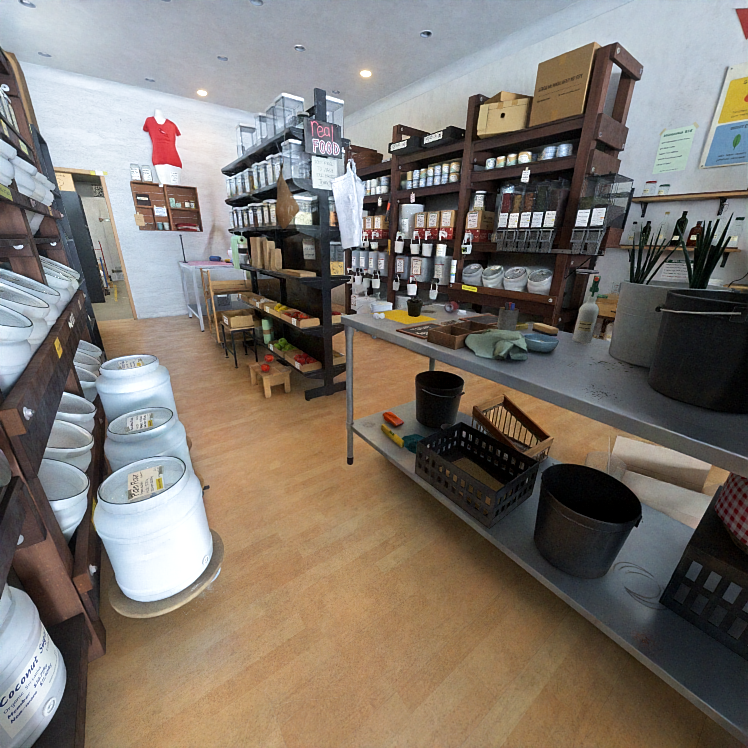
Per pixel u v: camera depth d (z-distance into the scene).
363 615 1.193
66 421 1.357
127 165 4.776
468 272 3.624
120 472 1.128
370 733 0.901
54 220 2.168
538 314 3.082
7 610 0.676
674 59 2.432
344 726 0.913
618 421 0.770
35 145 2.194
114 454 1.353
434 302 4.187
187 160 5.170
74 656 0.864
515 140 2.956
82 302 2.244
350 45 3.465
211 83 4.382
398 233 4.256
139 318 5.431
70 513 1.017
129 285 5.206
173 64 3.908
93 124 4.445
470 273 3.788
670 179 2.590
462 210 3.534
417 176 3.990
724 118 2.291
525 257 3.656
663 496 1.468
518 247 3.026
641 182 2.735
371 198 4.706
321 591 1.273
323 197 2.339
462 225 3.575
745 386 0.745
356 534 1.528
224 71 4.059
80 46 3.544
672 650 0.856
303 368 2.713
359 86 4.388
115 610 1.183
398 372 3.460
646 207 2.739
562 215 2.765
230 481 1.841
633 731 0.912
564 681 1.020
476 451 1.660
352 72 4.026
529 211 2.876
